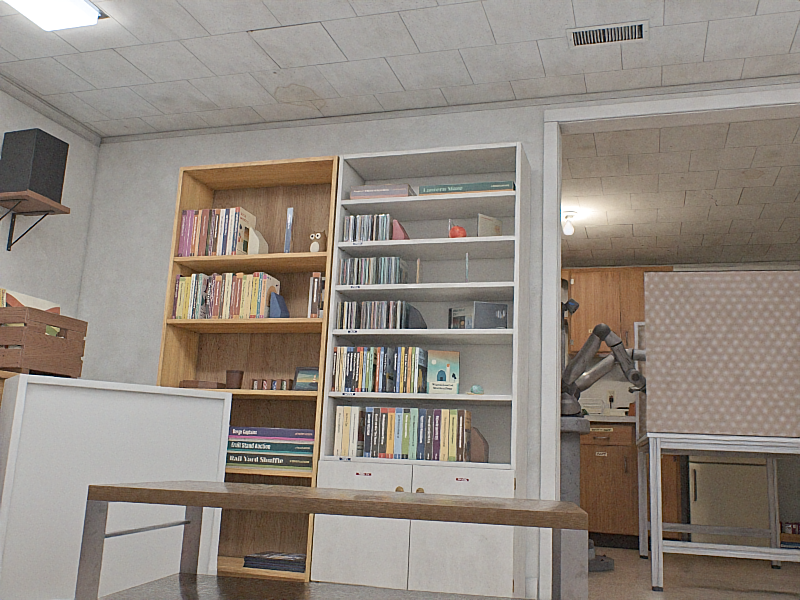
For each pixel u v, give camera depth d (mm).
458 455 3064
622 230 5477
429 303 3504
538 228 3455
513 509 1771
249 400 3667
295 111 3829
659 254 6047
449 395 3101
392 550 3021
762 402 3667
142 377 3897
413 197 3326
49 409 2716
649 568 4459
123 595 2037
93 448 2777
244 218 3636
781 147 3975
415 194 3497
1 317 3181
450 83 3468
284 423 3590
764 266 6109
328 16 2985
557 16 2913
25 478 2644
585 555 1728
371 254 3489
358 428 3222
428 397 3125
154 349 3910
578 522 1744
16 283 3703
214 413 3039
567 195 4830
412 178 3657
